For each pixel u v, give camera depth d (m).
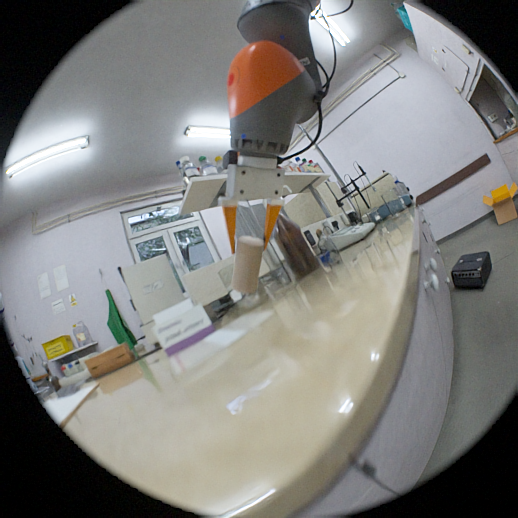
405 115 1.676
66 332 0.945
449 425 0.204
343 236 0.667
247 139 0.241
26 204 0.704
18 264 0.602
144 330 0.487
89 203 1.626
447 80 0.933
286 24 0.149
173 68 1.010
